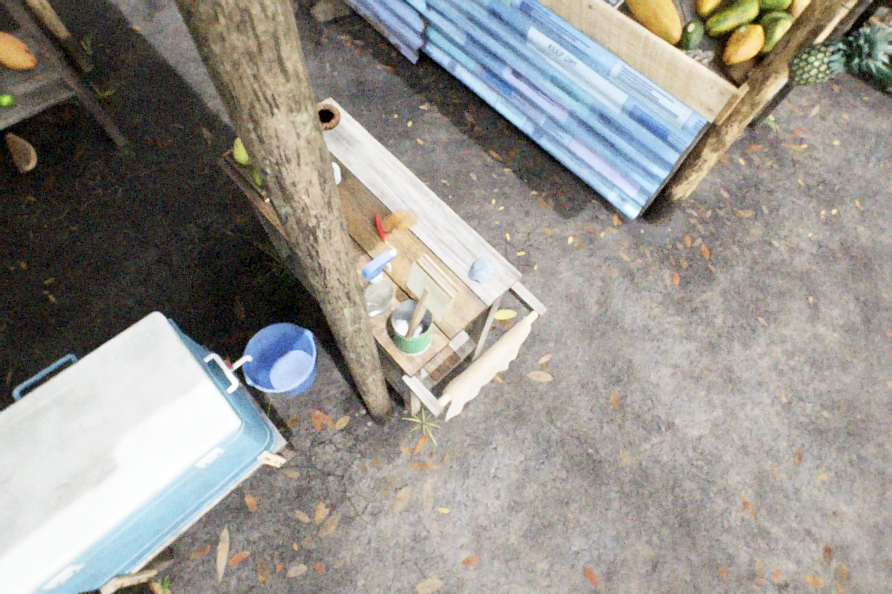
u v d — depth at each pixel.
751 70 1.778
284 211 0.516
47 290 1.944
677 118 1.811
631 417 1.897
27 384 1.134
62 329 1.877
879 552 1.745
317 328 1.961
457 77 2.592
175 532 1.341
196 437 1.094
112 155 2.266
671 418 1.908
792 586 1.673
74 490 1.028
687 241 2.300
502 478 1.758
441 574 1.607
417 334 1.198
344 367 1.897
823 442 1.912
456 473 1.753
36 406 1.096
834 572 1.703
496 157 2.443
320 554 1.606
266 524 1.633
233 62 0.343
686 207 2.394
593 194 2.385
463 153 2.441
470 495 1.724
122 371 1.147
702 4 1.785
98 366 1.148
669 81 1.767
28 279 1.959
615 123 2.020
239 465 1.337
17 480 1.028
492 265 1.283
